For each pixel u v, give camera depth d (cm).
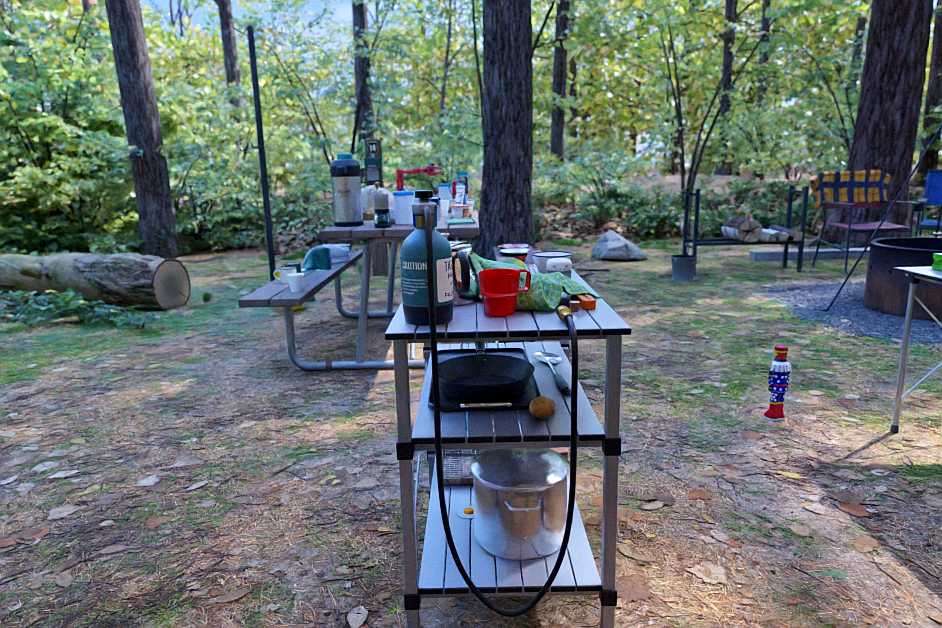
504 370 156.9
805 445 232.4
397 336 116.0
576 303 128.5
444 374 152.7
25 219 1048.7
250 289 572.6
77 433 259.6
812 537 175.9
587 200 1100.6
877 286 432.9
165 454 237.1
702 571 161.9
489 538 141.5
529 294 130.5
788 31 2981.5
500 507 138.0
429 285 110.8
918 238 463.8
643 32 2727.1
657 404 274.6
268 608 152.1
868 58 718.5
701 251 750.7
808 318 418.6
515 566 138.0
